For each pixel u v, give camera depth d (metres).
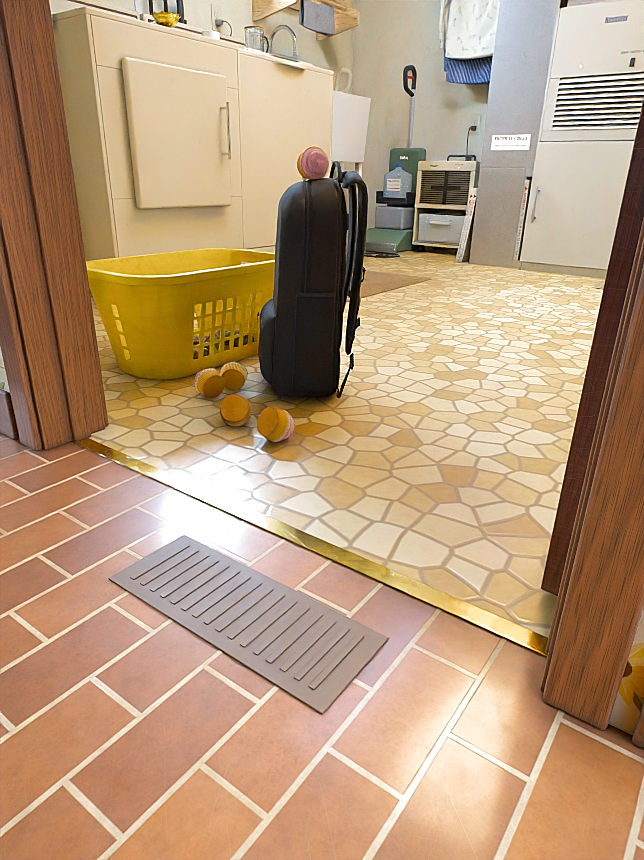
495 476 0.965
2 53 0.816
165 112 2.084
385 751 0.501
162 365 1.360
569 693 0.528
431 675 0.578
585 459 0.602
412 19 3.766
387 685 0.566
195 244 2.384
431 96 3.848
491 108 3.013
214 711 0.535
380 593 0.690
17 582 0.697
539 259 3.064
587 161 2.795
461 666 0.589
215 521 0.826
